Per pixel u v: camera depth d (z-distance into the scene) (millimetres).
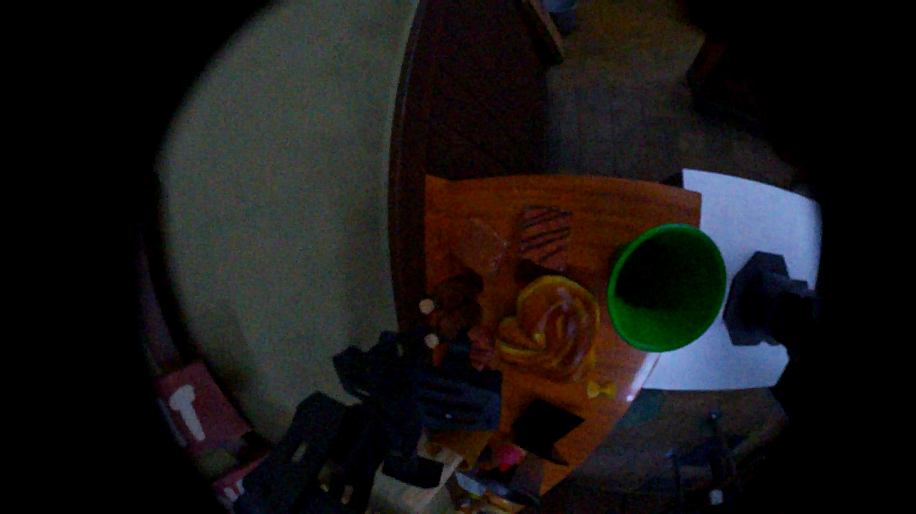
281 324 102
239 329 69
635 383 176
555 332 173
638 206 145
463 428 108
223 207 51
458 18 155
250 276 78
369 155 149
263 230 83
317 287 131
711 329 192
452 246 276
